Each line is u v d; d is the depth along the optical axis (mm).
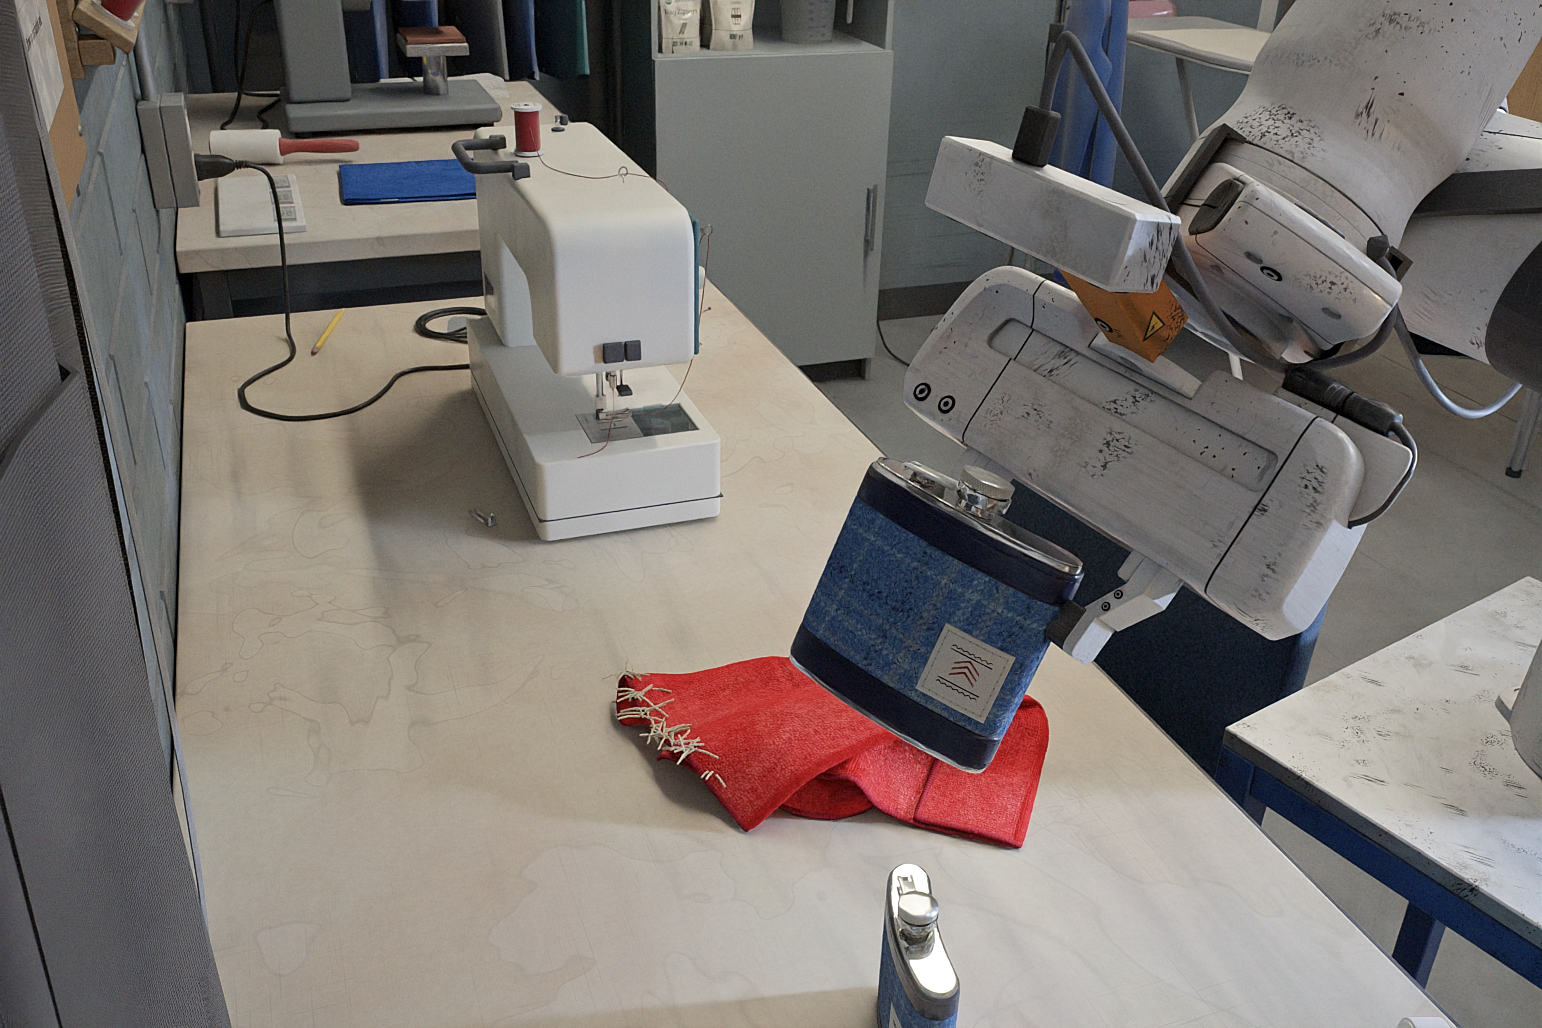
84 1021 319
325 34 2325
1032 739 996
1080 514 527
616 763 987
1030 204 445
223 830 913
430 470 1399
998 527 529
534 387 1381
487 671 1085
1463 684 1116
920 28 3761
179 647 1103
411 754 990
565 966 816
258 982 799
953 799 950
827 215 3426
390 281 1902
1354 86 496
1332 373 3845
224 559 1229
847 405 3549
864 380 3704
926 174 3965
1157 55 4057
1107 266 423
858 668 557
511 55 2994
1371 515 473
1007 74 3914
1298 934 856
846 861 903
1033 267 3262
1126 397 532
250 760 979
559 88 3493
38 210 388
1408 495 3172
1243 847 926
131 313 1163
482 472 1398
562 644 1122
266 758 981
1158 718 1364
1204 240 476
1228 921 864
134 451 1042
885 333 4032
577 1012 786
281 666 1083
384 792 952
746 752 945
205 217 1897
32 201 383
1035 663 533
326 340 1715
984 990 809
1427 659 1148
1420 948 1445
